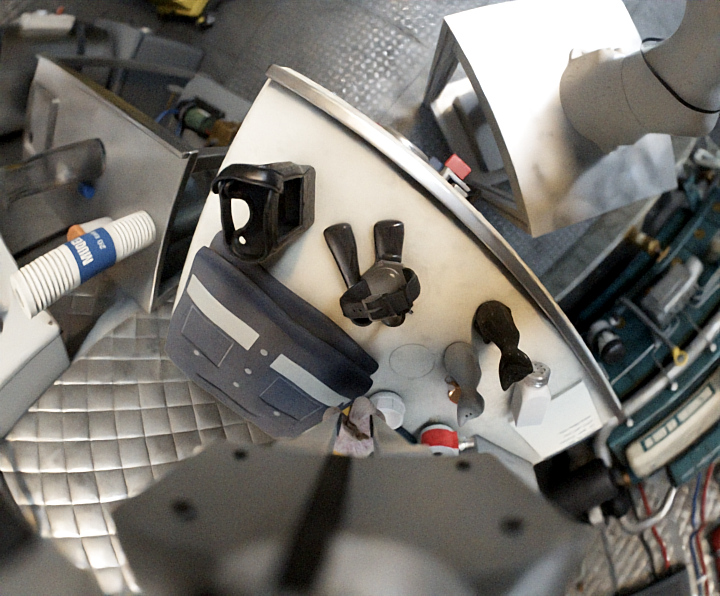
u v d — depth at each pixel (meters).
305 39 0.755
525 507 0.060
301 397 0.353
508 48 0.250
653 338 0.527
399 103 0.861
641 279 0.691
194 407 0.432
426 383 0.390
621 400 0.576
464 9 0.593
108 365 0.357
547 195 0.355
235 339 0.315
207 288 0.287
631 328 0.659
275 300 0.318
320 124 0.239
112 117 0.269
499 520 0.056
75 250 0.227
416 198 0.264
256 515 0.059
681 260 0.523
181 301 0.316
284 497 0.071
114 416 0.316
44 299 0.185
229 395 0.387
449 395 0.384
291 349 0.307
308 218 0.269
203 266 0.277
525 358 0.221
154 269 0.412
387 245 0.278
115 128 0.279
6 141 0.278
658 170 0.261
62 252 0.211
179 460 0.350
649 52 0.084
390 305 0.238
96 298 0.403
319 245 0.309
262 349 0.312
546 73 0.255
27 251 0.286
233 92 0.899
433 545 0.050
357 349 0.349
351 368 0.323
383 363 0.383
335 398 0.340
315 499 0.058
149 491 0.056
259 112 0.238
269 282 0.317
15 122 0.245
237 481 0.076
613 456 0.816
